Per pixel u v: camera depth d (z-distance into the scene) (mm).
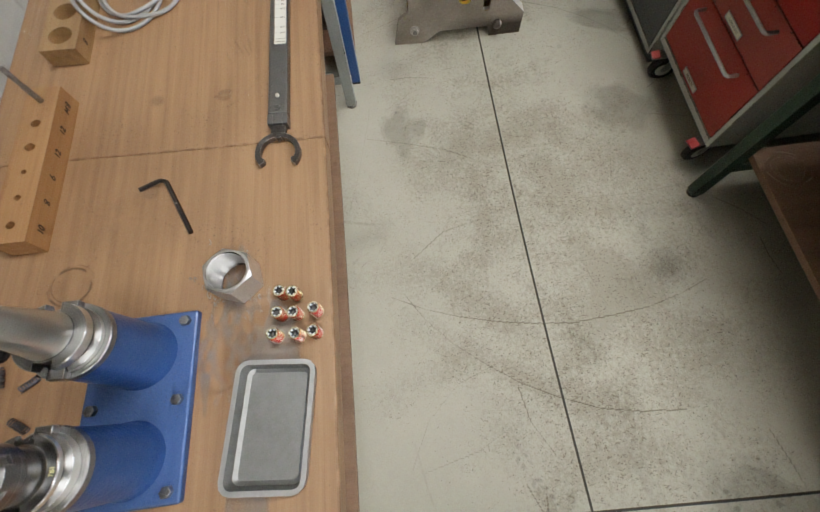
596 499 1239
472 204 1604
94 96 689
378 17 1977
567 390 1347
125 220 605
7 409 517
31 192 584
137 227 601
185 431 489
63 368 395
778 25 1199
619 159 1653
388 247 1550
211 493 475
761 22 1212
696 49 1499
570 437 1298
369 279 1506
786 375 1347
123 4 762
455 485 1260
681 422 1306
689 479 1251
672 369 1362
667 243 1518
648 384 1347
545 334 1413
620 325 1417
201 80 696
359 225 1588
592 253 1514
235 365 525
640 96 1757
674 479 1252
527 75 1822
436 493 1255
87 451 383
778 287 1448
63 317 394
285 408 501
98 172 636
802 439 1282
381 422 1329
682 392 1336
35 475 348
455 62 1865
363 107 1793
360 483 1271
